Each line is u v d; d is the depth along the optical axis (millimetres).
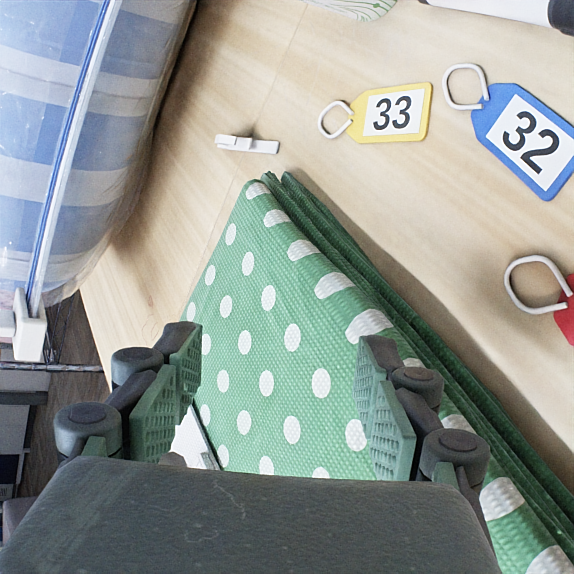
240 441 302
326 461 240
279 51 386
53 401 3920
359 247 299
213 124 460
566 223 201
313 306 261
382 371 161
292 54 372
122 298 604
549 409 200
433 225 259
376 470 145
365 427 167
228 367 319
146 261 553
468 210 242
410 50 279
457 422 198
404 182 277
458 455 112
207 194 455
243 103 421
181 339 174
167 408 146
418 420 132
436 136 261
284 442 267
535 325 209
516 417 211
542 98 213
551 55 209
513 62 225
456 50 253
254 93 409
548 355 203
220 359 328
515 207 222
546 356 204
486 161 236
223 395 322
